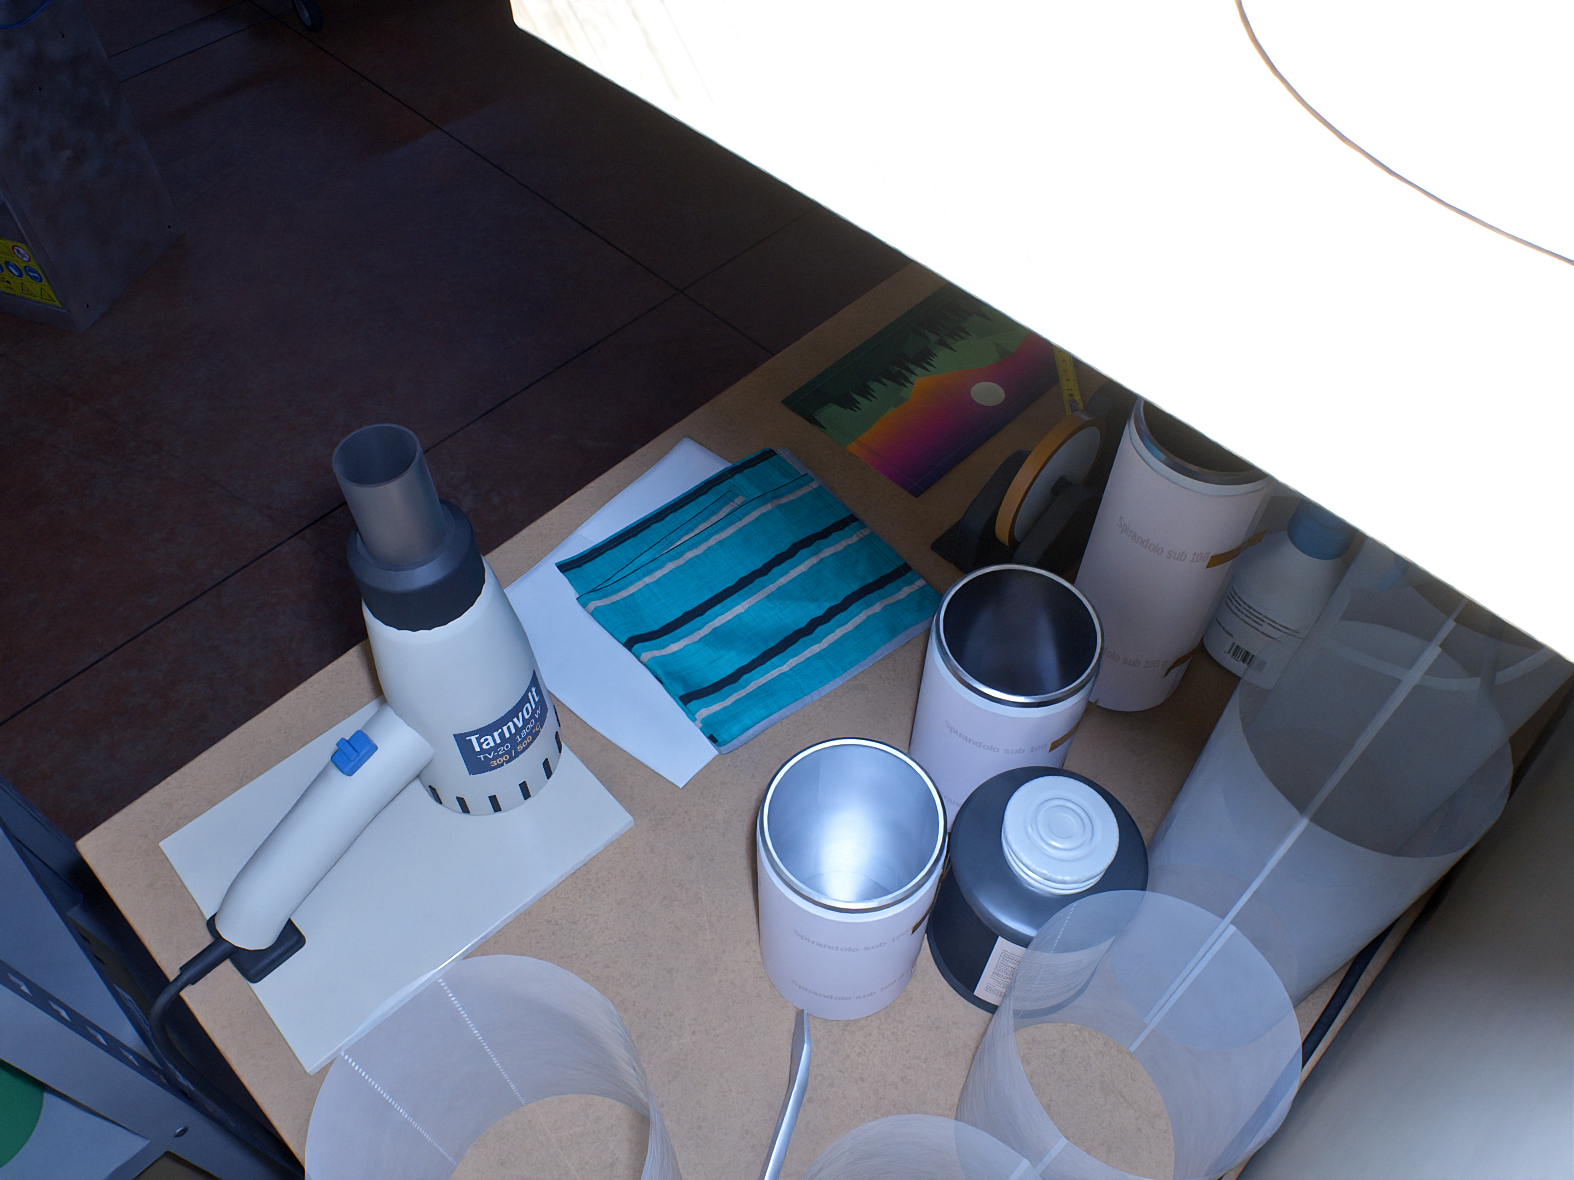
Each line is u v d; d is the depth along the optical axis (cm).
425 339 213.7
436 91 261.5
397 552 50.1
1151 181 9.5
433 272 224.7
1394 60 9.0
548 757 64.7
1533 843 51.8
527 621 73.6
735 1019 59.7
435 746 59.2
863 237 232.0
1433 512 9.0
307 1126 56.4
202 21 279.6
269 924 58.3
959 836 54.7
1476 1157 29.3
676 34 12.1
